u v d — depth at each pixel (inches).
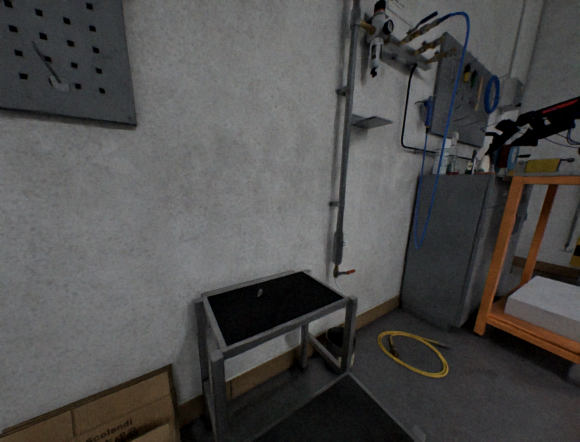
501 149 66.46
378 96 35.09
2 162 15.05
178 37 19.16
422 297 48.52
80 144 17.07
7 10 13.42
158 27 18.26
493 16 52.16
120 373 22.02
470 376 34.57
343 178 31.41
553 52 70.19
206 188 23.10
